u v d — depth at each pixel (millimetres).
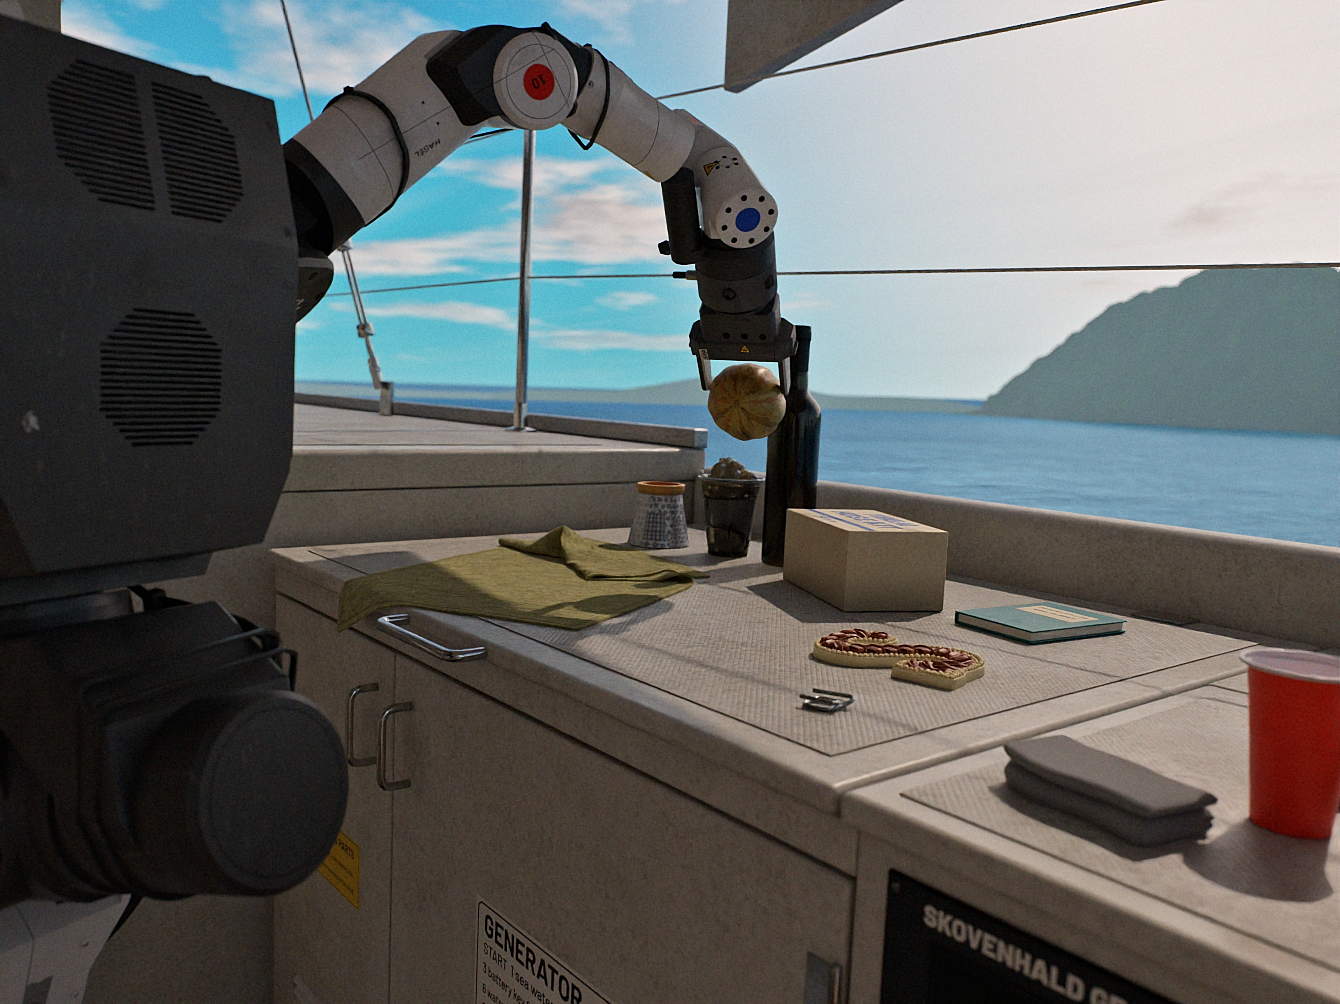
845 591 1196
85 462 598
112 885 620
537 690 957
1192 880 559
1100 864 574
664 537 1606
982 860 587
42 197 562
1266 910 529
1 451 558
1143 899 538
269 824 603
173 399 642
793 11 1770
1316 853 600
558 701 931
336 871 1331
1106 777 634
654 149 1034
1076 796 635
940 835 611
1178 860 583
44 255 565
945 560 1220
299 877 616
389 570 1317
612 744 871
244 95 689
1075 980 554
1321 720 606
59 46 583
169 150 634
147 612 673
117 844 595
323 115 900
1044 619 1143
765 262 1146
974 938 602
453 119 919
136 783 590
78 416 592
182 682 625
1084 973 550
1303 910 531
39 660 604
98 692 599
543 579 1301
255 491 702
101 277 594
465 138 948
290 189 904
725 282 1150
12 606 673
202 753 576
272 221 694
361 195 901
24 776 637
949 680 901
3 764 644
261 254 685
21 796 634
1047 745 688
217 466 674
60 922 764
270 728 613
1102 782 625
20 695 616
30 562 580
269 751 610
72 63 588
